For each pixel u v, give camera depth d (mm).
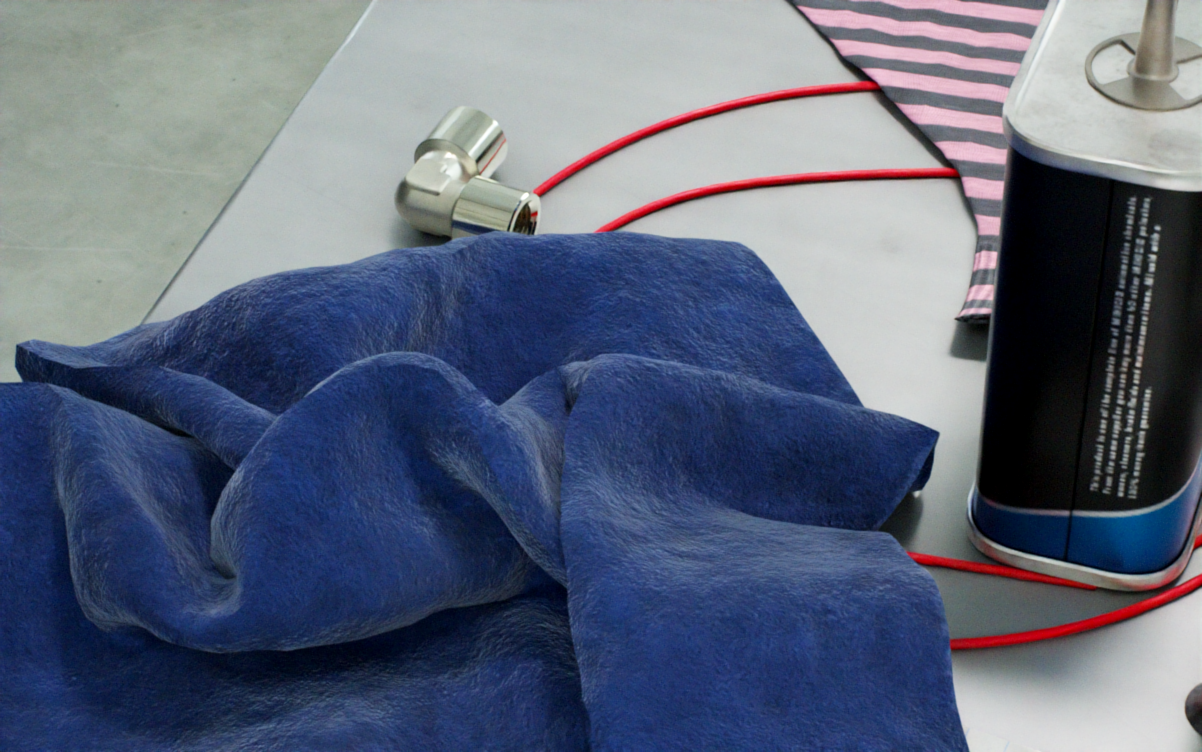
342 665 609
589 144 743
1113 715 601
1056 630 615
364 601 587
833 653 573
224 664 609
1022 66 580
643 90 759
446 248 664
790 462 625
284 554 581
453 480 603
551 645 601
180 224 1900
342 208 725
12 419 615
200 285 705
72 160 1951
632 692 565
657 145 742
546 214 722
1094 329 584
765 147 741
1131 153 564
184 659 609
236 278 707
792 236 715
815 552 601
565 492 594
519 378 664
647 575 580
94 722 598
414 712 594
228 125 1976
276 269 709
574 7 787
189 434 645
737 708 566
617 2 788
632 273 669
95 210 1912
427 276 654
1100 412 596
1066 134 569
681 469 619
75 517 601
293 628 583
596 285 667
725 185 726
